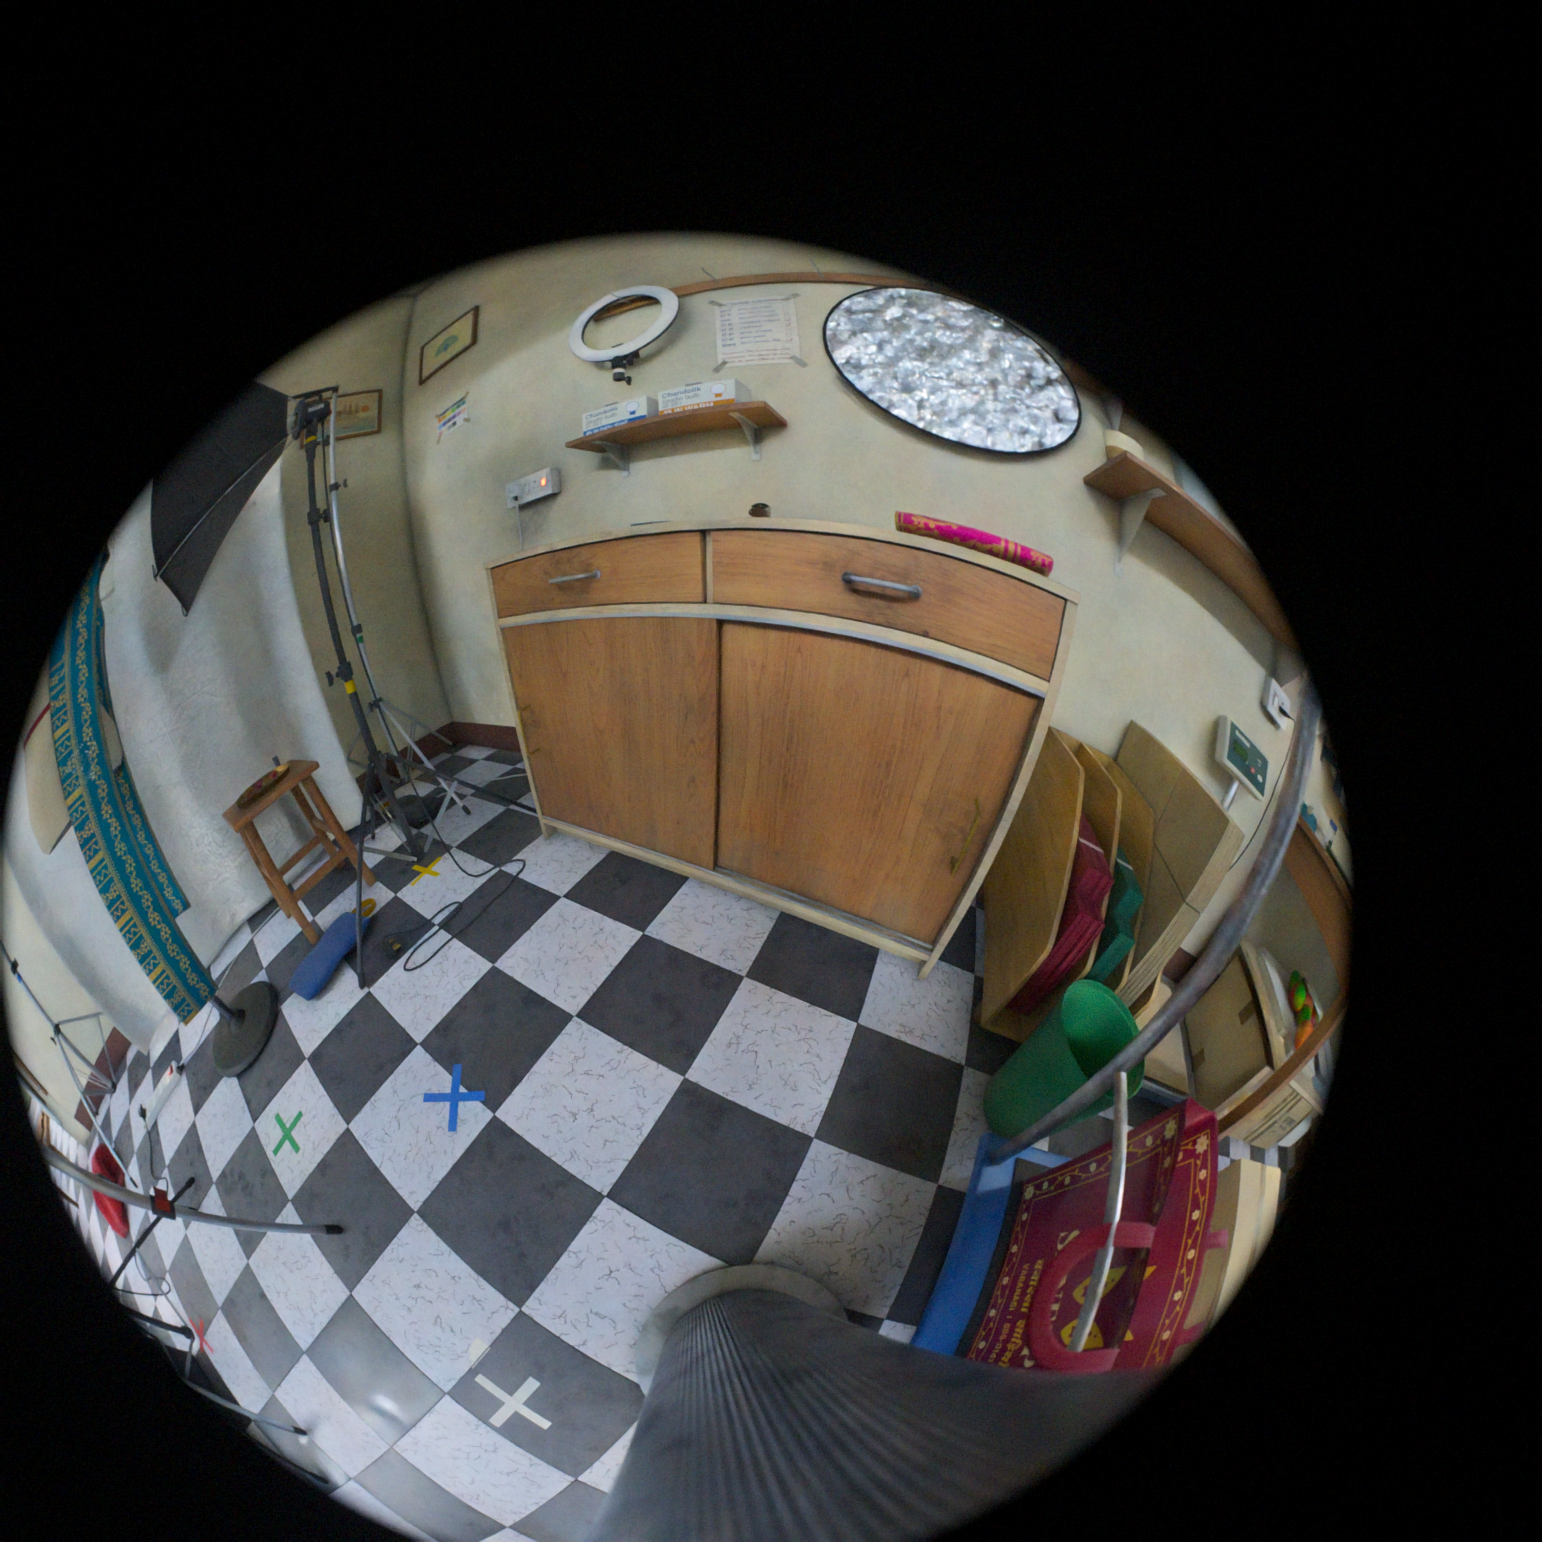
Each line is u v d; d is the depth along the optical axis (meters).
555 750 0.963
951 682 0.461
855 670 0.534
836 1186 0.546
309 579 0.826
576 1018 0.794
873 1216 0.500
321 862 1.247
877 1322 0.368
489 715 1.652
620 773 0.908
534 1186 0.564
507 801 1.157
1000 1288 0.268
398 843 1.276
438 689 1.665
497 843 1.222
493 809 1.373
